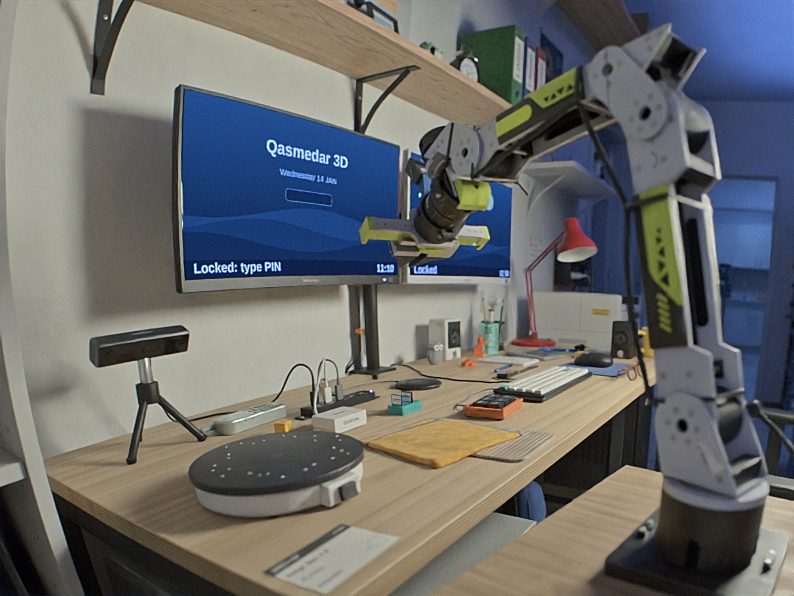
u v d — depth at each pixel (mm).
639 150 390
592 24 2049
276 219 785
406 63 961
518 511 1494
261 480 462
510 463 651
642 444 1739
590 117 481
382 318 1315
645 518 555
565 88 416
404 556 421
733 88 3557
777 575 419
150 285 712
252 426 747
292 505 471
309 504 483
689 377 409
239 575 368
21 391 359
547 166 1797
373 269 1046
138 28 545
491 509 565
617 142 3312
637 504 590
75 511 510
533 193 2014
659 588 418
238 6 622
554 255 2321
